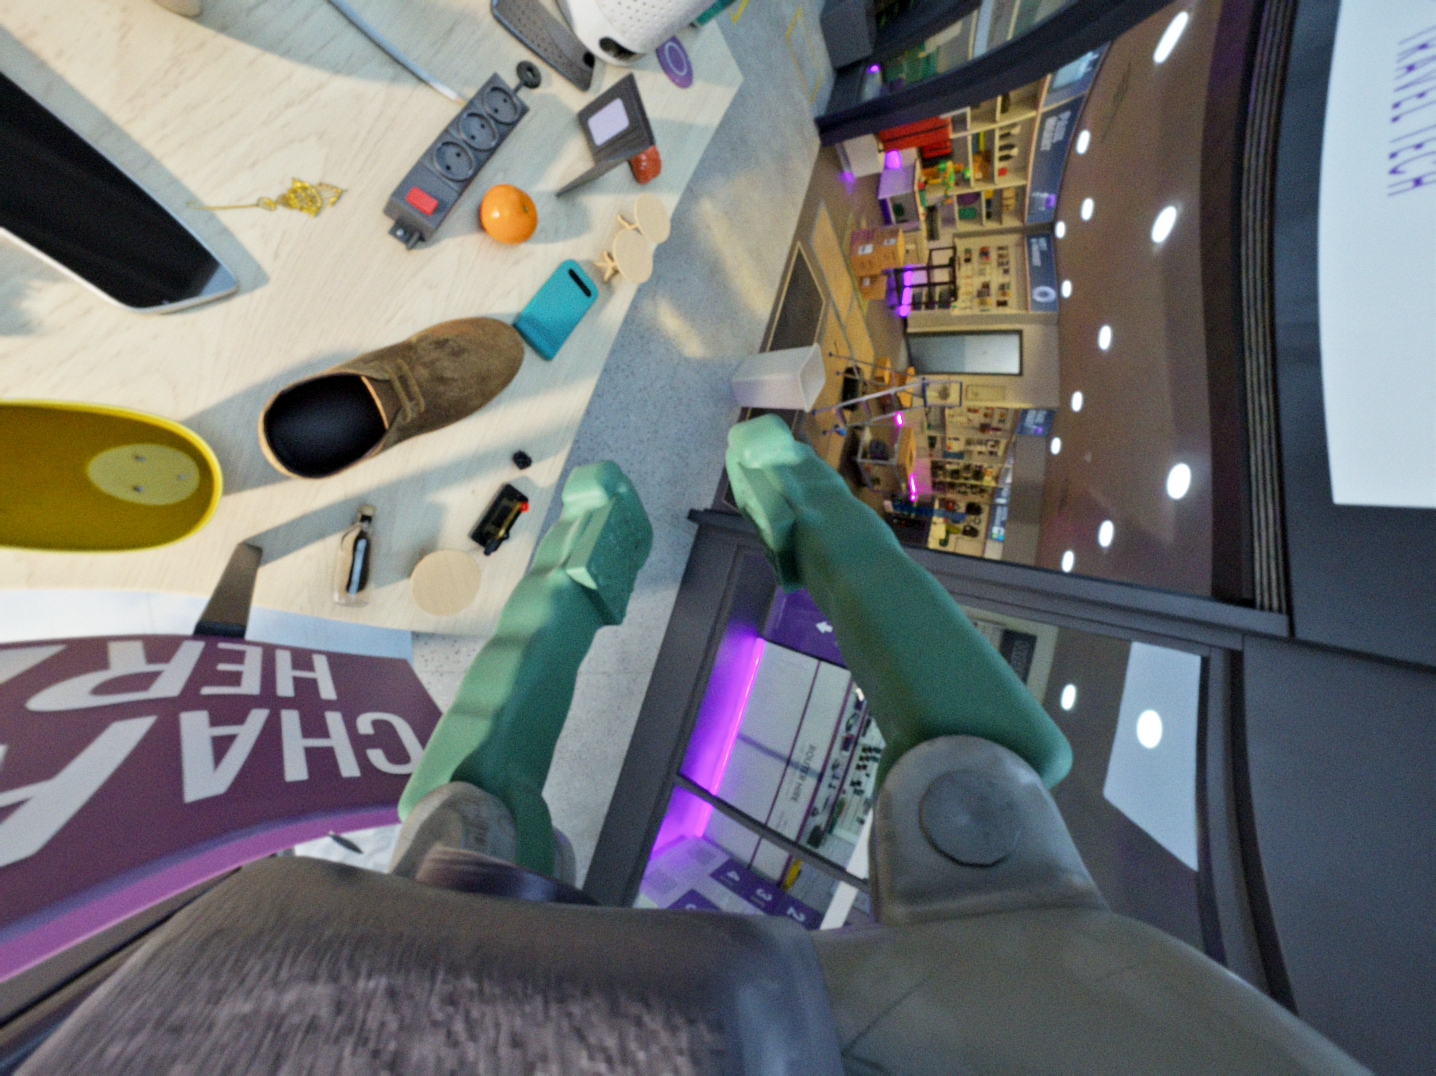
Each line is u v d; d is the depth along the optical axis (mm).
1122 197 2668
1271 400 1008
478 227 386
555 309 469
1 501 166
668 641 2306
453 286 381
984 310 5960
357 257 300
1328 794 825
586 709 1915
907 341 7216
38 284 179
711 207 2093
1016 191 5378
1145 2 1815
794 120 2729
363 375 243
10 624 206
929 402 6341
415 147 308
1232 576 1019
